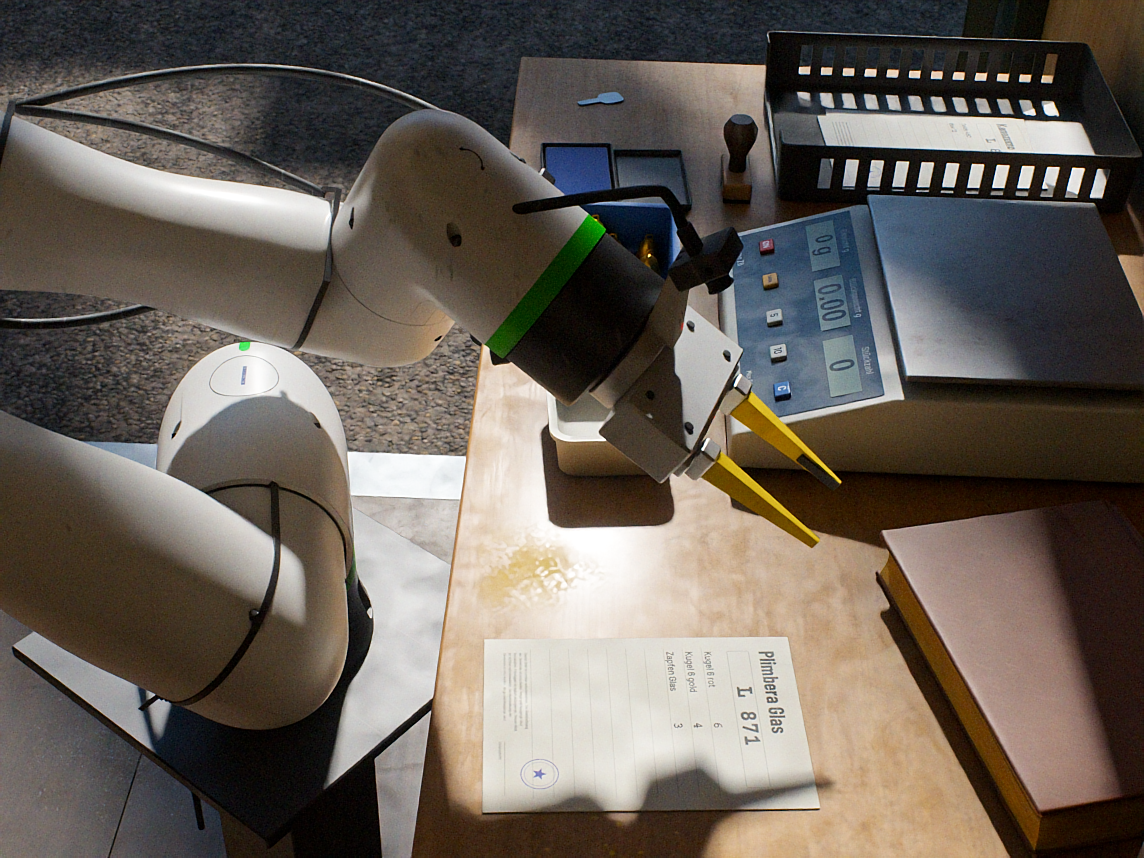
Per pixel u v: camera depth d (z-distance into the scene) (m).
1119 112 1.613
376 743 1.208
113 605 0.935
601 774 1.024
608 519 1.216
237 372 1.144
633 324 0.966
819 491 1.246
